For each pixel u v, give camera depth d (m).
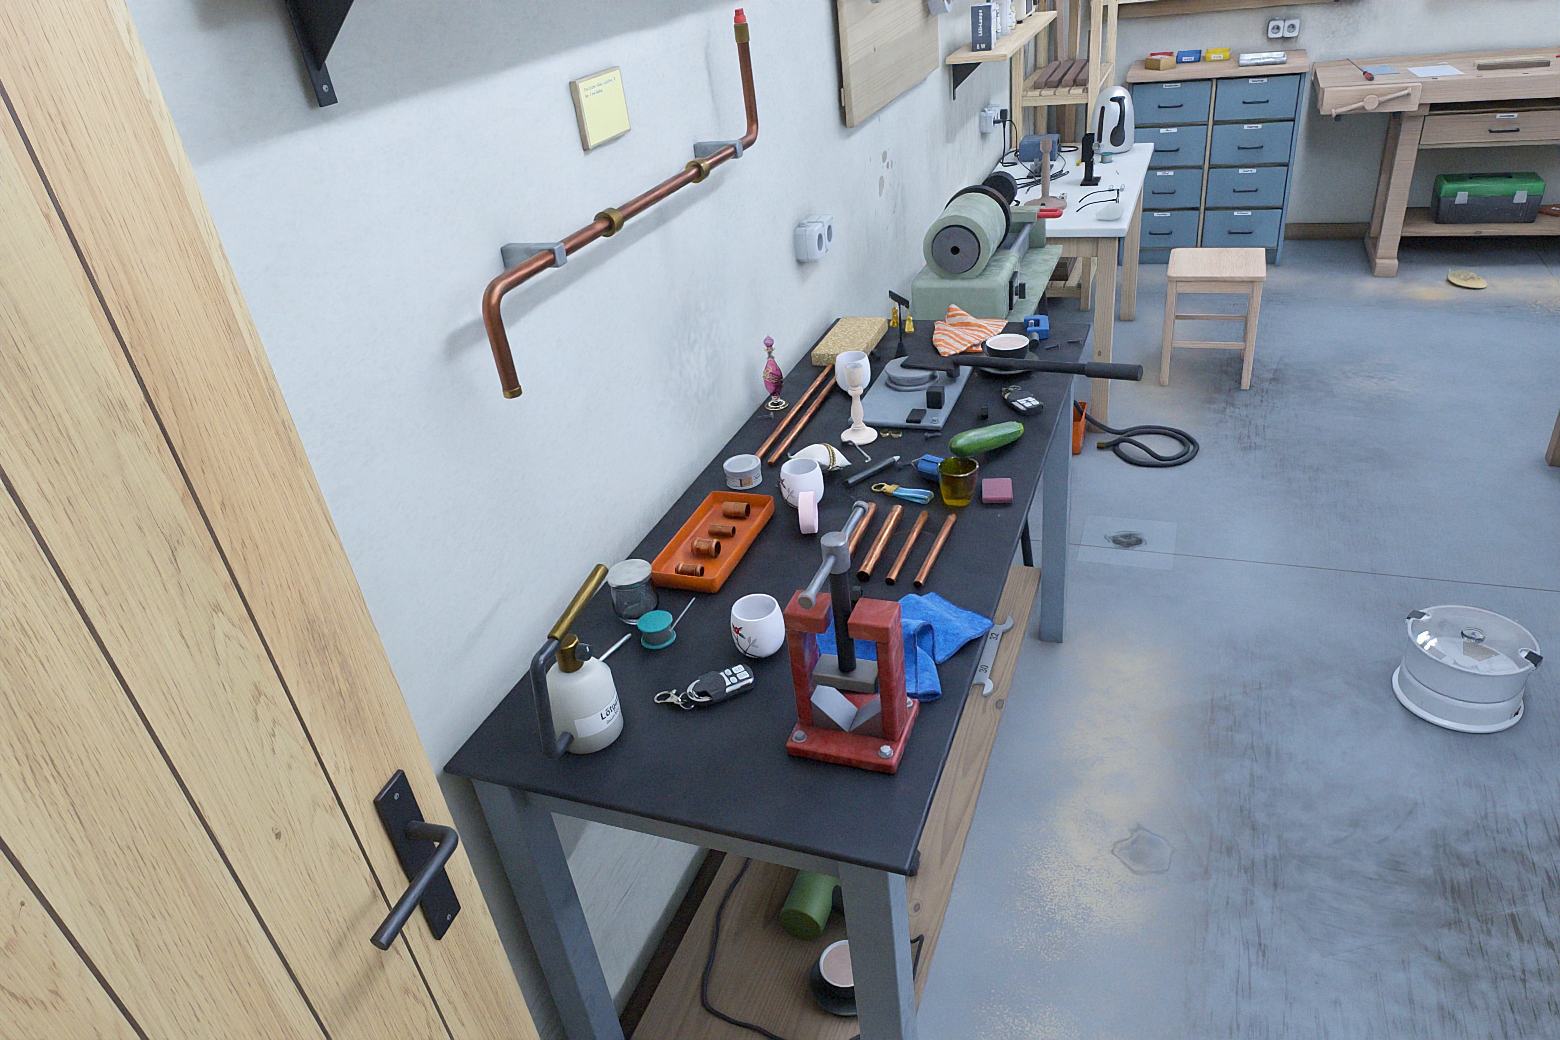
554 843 1.436
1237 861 2.098
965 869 2.159
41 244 0.630
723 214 1.953
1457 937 1.901
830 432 2.019
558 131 1.441
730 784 1.231
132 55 0.682
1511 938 1.887
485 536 1.375
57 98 0.635
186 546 0.741
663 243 1.749
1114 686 2.587
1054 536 2.589
